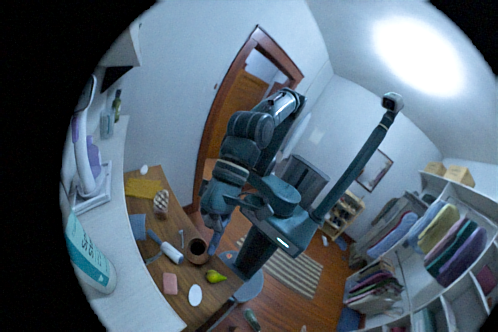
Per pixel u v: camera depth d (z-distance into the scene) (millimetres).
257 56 1658
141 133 446
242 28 430
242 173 189
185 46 286
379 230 1780
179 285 310
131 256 82
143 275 81
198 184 1286
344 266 2083
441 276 427
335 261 2096
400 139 1816
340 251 2394
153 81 299
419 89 795
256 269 911
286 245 423
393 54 609
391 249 1409
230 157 175
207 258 447
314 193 561
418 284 824
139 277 73
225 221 209
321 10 434
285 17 492
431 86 582
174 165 884
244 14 310
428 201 1267
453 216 684
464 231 409
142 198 428
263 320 877
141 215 374
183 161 956
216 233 211
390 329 504
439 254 600
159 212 415
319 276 1678
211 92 753
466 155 737
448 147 1104
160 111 495
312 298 1323
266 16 412
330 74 1865
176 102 564
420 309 423
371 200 2348
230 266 1019
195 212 1469
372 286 1091
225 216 216
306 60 1208
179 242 451
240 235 1627
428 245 892
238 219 1827
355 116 2066
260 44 658
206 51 433
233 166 176
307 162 588
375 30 430
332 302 1363
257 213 188
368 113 1945
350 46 903
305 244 415
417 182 1843
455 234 502
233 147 174
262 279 1078
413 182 1884
